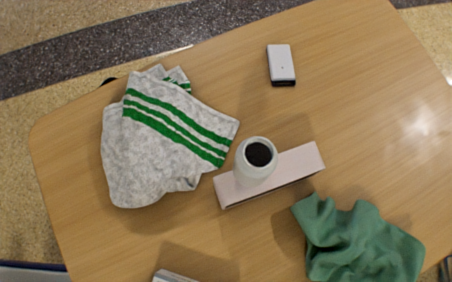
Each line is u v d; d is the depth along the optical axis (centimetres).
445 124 50.3
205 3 162.5
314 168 40.6
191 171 44.8
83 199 45.9
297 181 46.8
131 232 44.7
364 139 49.2
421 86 52.3
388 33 55.4
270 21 55.3
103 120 46.2
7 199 131.5
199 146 47.3
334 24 55.5
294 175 40.3
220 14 160.5
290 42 54.1
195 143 47.1
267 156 38.9
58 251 125.9
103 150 44.6
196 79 51.7
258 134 49.2
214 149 47.9
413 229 45.2
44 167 47.1
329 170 47.7
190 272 43.3
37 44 155.0
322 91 51.5
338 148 48.7
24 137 140.1
